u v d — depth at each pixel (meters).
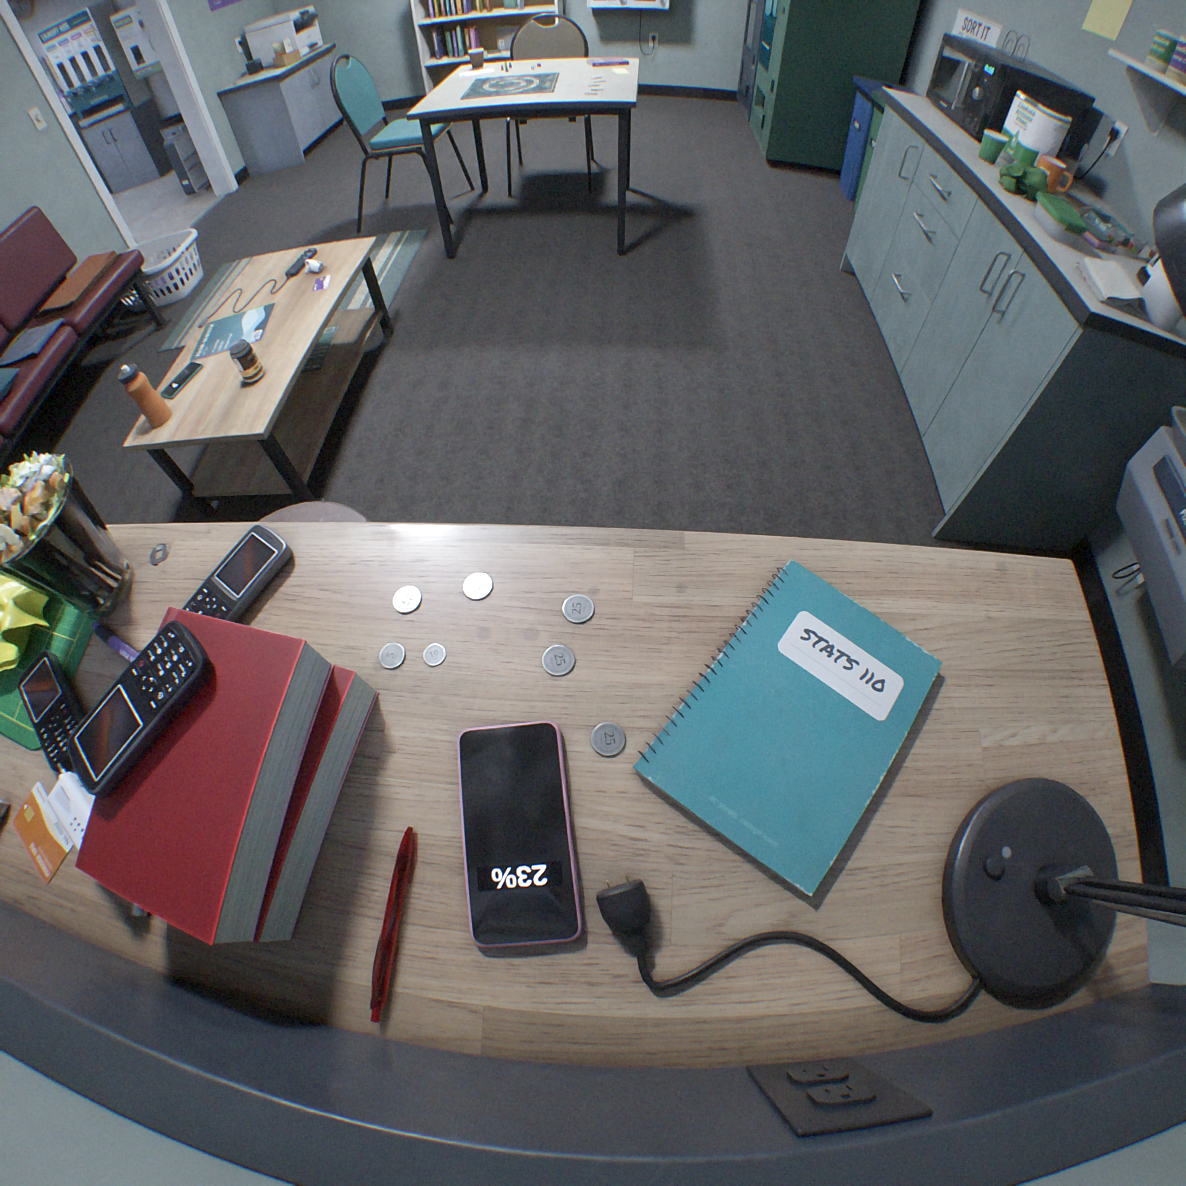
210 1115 0.169
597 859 0.364
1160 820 1.126
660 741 0.390
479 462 1.777
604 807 0.381
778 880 0.356
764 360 2.017
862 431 1.860
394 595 0.452
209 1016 0.252
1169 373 0.942
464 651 0.433
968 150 1.265
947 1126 0.173
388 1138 0.175
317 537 0.481
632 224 2.509
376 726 0.404
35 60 1.304
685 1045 0.306
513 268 2.312
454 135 3.271
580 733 0.405
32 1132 0.120
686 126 3.303
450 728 0.405
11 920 0.270
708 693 0.407
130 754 0.285
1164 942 0.539
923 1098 0.207
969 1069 0.232
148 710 0.296
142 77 2.823
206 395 1.373
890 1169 0.165
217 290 2.391
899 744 0.387
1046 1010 0.296
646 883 0.357
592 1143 0.188
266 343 1.468
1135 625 1.324
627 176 2.648
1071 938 0.303
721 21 3.089
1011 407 1.215
